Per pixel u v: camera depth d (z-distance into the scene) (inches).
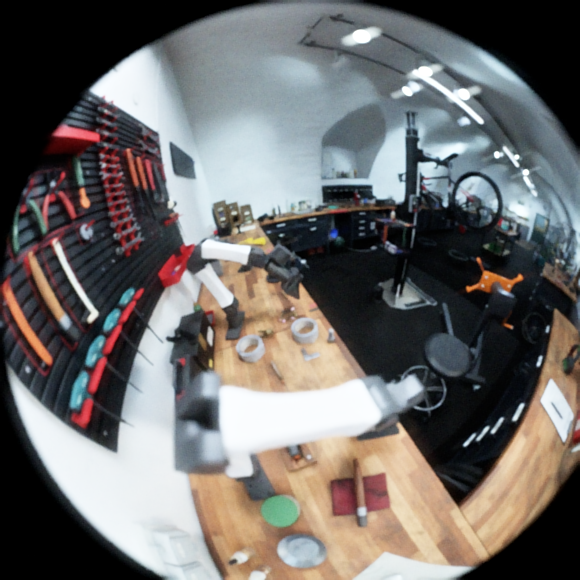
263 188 115.68
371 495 11.38
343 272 114.09
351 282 104.12
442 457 31.45
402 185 152.37
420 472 12.39
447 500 8.40
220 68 22.23
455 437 34.75
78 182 4.45
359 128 94.03
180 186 42.99
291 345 29.53
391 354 63.33
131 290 14.87
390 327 74.04
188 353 21.64
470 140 78.41
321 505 11.36
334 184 133.71
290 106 59.90
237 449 4.58
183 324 26.65
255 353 26.62
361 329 74.97
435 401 45.81
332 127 86.37
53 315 4.19
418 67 17.27
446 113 53.89
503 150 66.41
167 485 9.26
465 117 44.39
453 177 151.97
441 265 115.68
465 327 67.52
